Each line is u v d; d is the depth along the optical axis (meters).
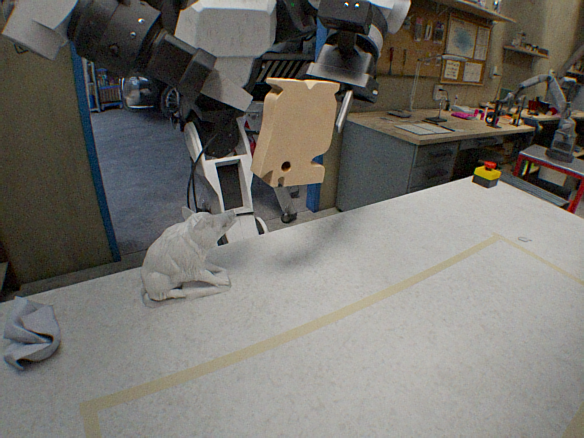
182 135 4.424
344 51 0.466
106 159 3.531
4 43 1.152
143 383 0.411
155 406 0.382
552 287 0.594
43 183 1.502
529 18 2.896
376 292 0.593
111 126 4.957
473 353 0.462
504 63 2.970
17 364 0.380
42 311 0.463
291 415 0.383
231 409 0.387
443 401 0.393
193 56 0.331
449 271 0.649
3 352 0.420
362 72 0.452
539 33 3.108
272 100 0.411
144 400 0.388
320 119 0.445
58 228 1.634
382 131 1.929
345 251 0.709
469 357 0.456
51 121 1.405
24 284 1.643
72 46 1.308
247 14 0.734
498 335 0.491
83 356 0.438
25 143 1.380
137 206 2.533
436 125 2.079
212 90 0.373
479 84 2.862
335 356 0.467
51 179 1.516
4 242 1.502
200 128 0.957
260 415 0.382
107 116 5.679
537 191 1.301
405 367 0.447
